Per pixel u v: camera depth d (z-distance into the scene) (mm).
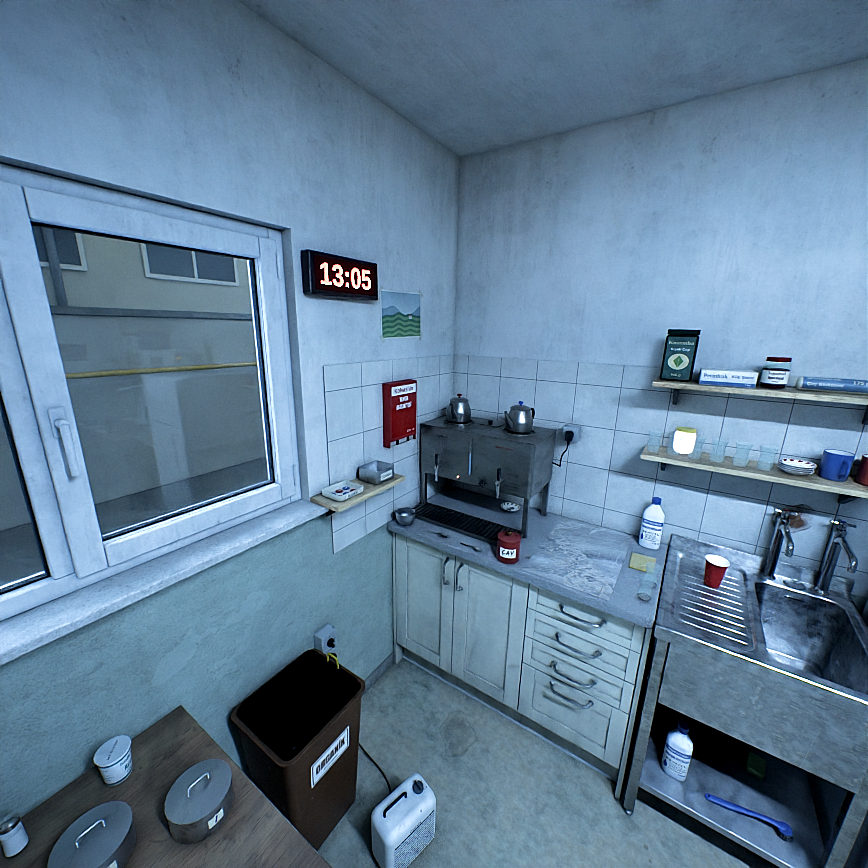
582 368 1870
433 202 1876
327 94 1317
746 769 1534
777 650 1576
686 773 1484
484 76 1347
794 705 1152
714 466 1493
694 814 1404
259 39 1112
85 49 829
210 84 1029
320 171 1342
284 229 1300
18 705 908
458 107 1539
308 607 1621
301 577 1563
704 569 1643
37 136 792
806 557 1550
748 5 1033
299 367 1403
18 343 837
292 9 1078
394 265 1721
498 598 1742
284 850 858
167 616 1155
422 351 1994
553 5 1046
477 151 1918
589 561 1670
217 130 1060
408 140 1670
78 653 988
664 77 1332
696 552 1753
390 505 1970
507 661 1778
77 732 1014
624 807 1570
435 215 1905
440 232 1960
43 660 933
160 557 1152
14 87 757
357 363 1624
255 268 1265
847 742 1100
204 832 868
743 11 1053
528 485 1772
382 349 1744
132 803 935
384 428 1821
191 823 847
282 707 1507
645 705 1421
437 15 1088
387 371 1788
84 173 858
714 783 1492
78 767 1028
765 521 1599
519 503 2206
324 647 1660
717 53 1212
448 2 1044
